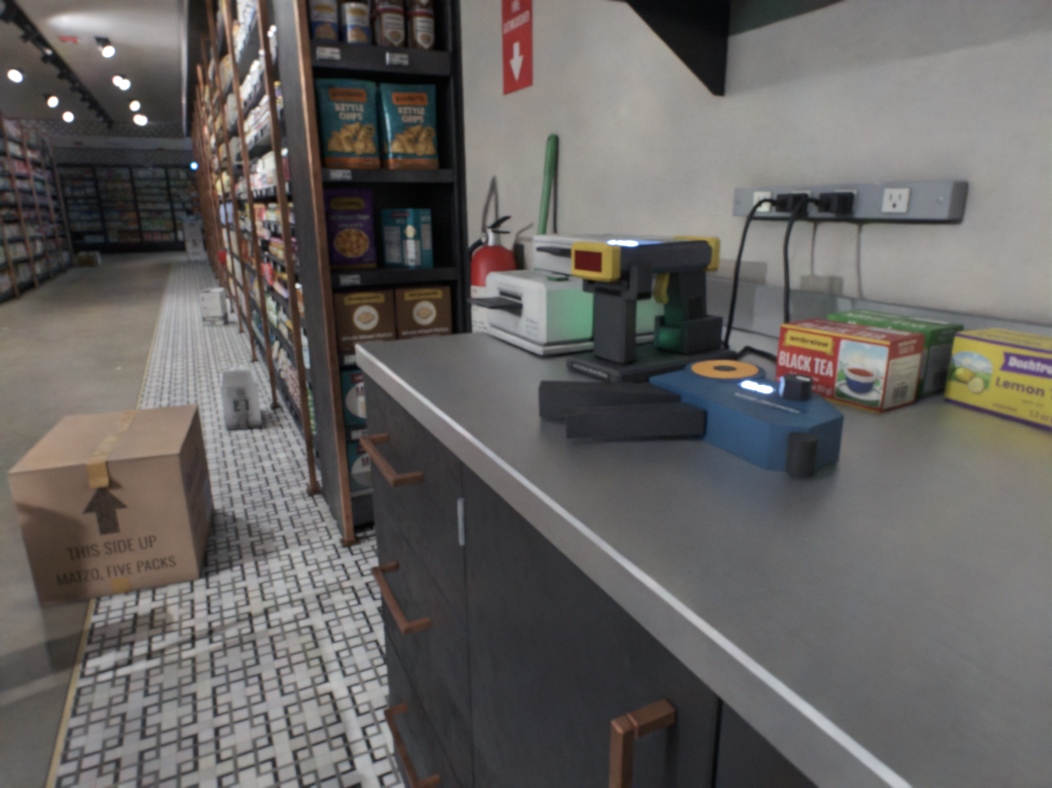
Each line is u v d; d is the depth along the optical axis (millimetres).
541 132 1690
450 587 775
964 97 782
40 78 8766
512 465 558
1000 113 750
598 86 1441
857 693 297
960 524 449
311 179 1965
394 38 2038
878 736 273
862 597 368
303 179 2116
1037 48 710
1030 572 391
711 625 345
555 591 518
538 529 514
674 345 884
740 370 674
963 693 296
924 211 811
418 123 2139
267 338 3742
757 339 1054
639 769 438
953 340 746
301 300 2819
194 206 13740
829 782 281
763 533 440
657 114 1278
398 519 968
